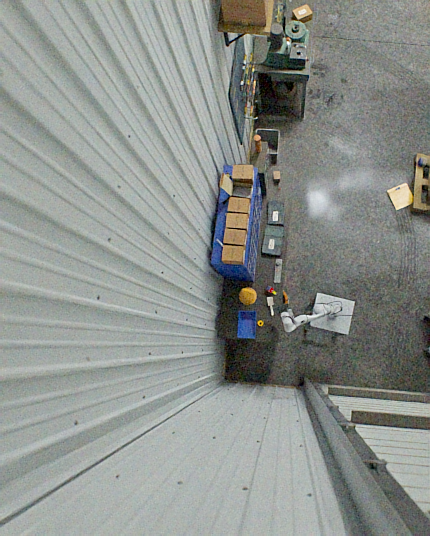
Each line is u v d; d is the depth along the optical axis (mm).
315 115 4995
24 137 907
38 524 883
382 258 4623
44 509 960
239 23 2554
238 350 4411
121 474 1244
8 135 855
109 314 1427
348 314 3603
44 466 1096
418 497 1082
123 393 1606
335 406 2502
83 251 1211
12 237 898
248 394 3419
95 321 1326
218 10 2626
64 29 1011
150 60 1571
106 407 1465
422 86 5084
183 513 1012
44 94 958
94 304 1276
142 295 1736
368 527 928
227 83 3147
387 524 780
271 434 1992
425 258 4624
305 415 2633
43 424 1078
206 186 2761
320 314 2898
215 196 3046
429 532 867
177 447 1604
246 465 1455
